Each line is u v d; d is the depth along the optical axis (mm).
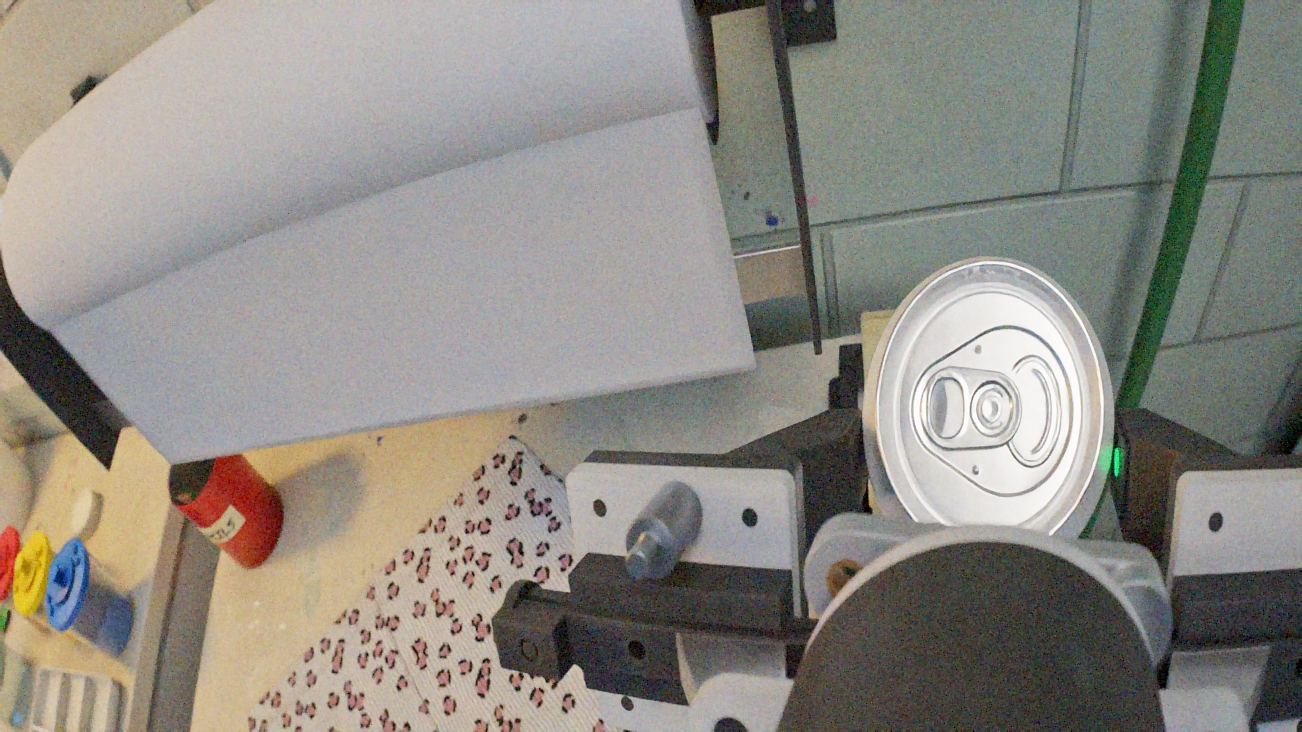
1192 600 98
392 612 612
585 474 142
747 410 629
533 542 614
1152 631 87
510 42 268
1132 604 88
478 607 597
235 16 287
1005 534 90
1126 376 591
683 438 631
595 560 143
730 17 462
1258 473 98
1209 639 97
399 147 297
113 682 582
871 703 71
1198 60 445
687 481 134
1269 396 741
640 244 349
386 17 269
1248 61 435
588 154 311
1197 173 420
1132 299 634
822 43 474
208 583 743
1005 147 525
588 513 144
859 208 575
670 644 132
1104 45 452
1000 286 172
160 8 416
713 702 111
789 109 266
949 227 585
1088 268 609
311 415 448
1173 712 84
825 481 177
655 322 387
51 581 542
